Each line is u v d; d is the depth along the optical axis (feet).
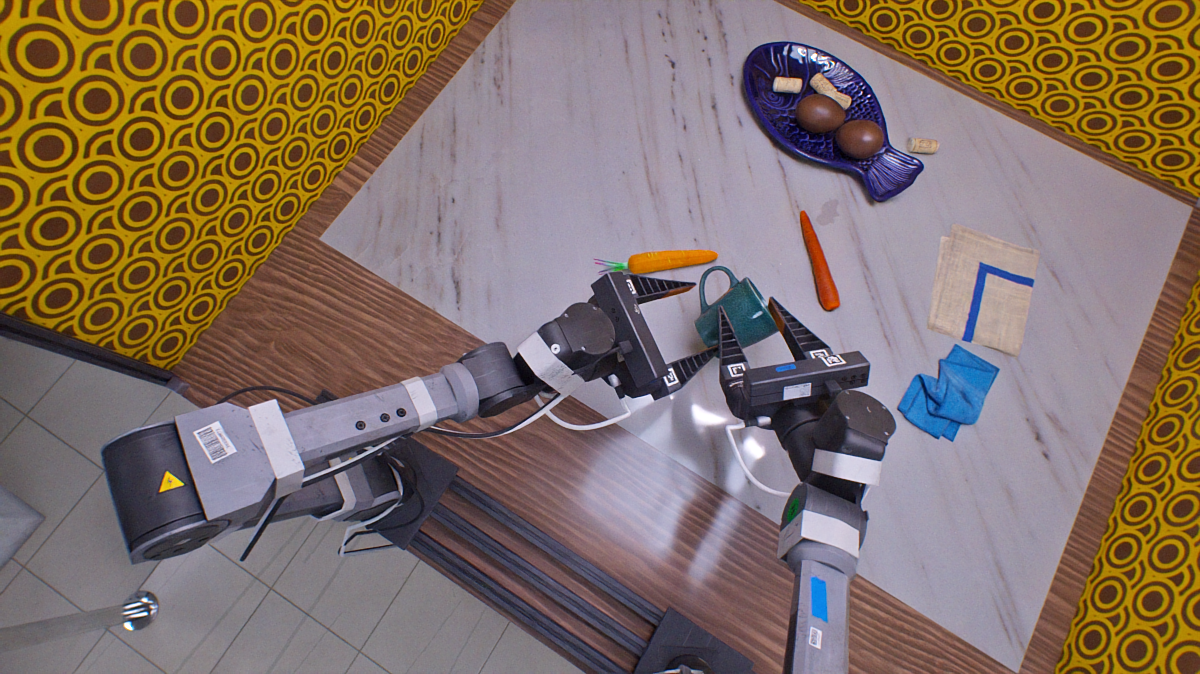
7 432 5.760
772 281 3.148
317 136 2.972
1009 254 3.206
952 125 3.437
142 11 1.971
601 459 2.877
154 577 5.440
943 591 2.748
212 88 2.336
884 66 3.538
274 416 1.525
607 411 2.939
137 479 1.357
